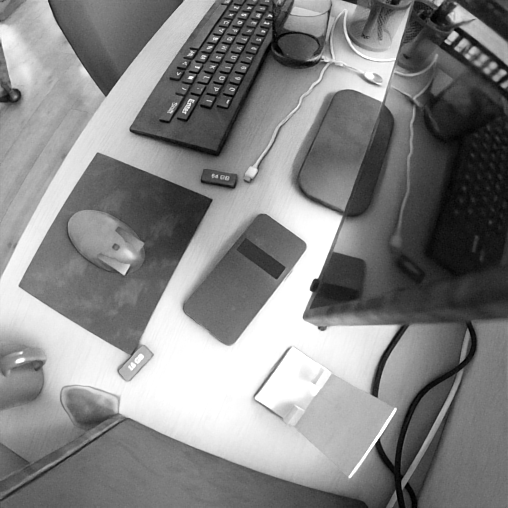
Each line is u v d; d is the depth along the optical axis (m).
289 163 0.415
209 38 0.465
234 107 0.419
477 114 0.107
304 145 0.423
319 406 0.297
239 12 0.483
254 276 0.365
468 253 0.085
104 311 0.358
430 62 0.195
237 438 0.324
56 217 0.390
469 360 0.332
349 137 0.413
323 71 0.458
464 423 0.298
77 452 0.205
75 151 0.420
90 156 0.417
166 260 0.375
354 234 0.220
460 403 0.321
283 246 0.375
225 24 0.469
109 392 0.335
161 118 0.414
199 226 0.390
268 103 0.442
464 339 0.349
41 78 1.387
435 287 0.096
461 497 0.240
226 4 0.488
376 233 0.176
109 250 0.346
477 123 0.105
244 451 0.320
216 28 0.467
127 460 0.228
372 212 0.200
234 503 0.222
